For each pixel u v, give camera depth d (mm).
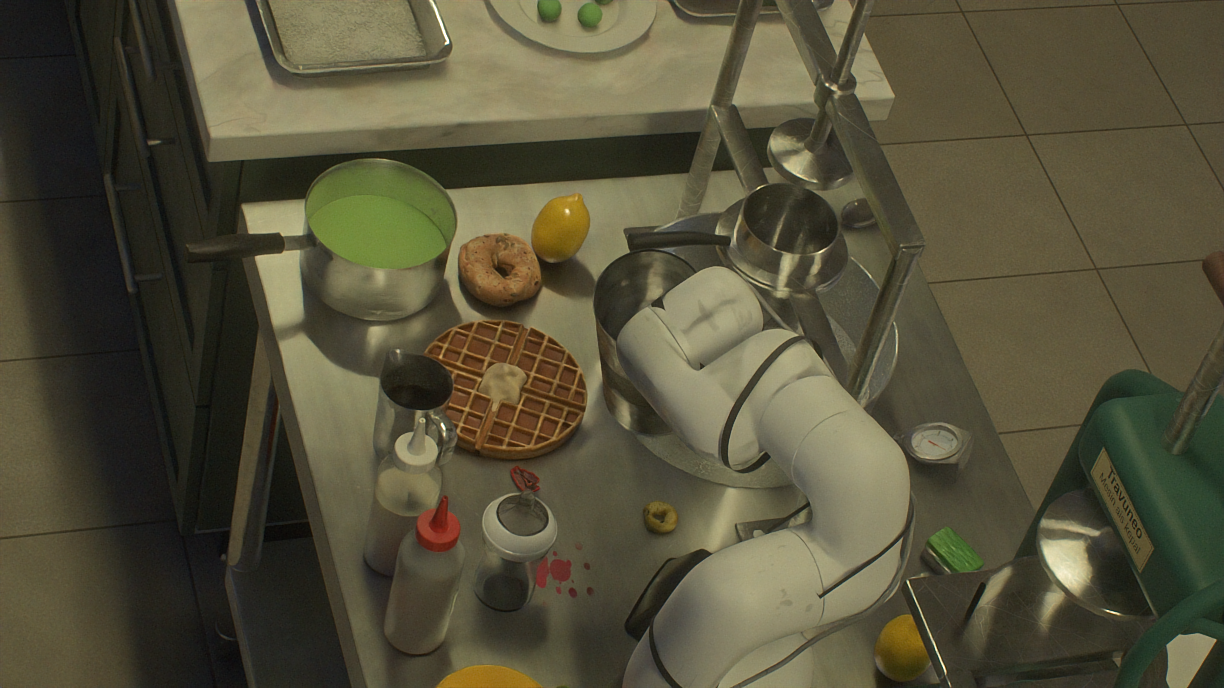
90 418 3619
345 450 2660
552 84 2990
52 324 3717
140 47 3106
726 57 2741
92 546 3479
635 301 2494
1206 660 2108
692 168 2859
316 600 3244
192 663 3388
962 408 2860
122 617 3414
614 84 3010
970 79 4452
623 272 2429
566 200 2852
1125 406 2097
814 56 2526
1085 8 4640
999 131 4377
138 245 3570
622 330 2205
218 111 2860
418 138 2921
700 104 3015
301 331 2754
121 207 3683
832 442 2041
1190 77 4567
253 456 3092
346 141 2894
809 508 2646
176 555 3495
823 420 2057
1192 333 4144
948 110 4388
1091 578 2148
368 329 2773
